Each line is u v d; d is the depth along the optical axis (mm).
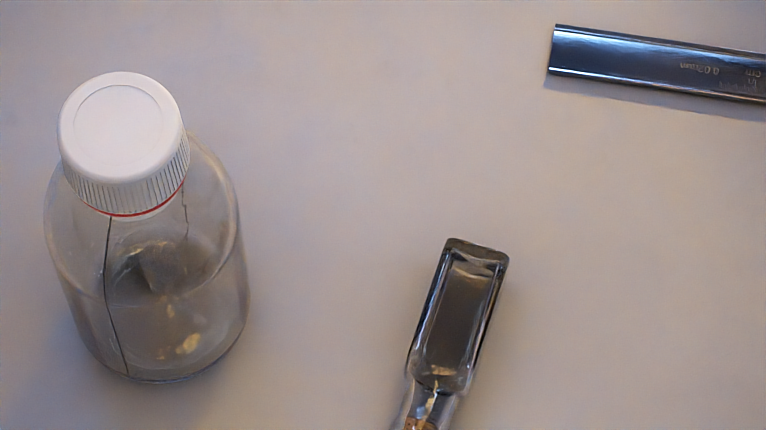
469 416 577
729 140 614
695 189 607
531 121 616
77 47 624
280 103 617
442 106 617
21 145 610
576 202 605
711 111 618
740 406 579
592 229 601
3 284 592
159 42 625
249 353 584
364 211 603
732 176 609
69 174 485
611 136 614
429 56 624
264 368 583
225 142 612
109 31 627
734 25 630
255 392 580
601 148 612
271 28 628
